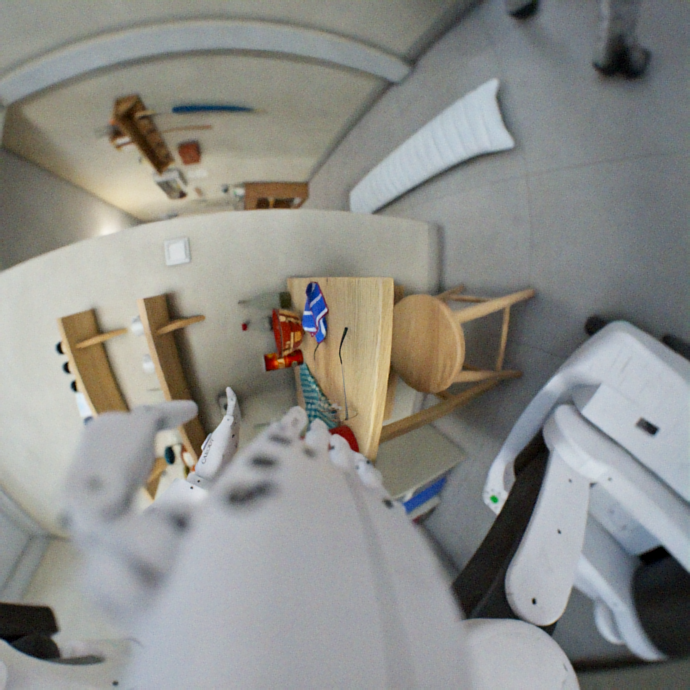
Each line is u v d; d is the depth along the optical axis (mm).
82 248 456
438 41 311
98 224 1492
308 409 570
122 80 396
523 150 330
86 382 451
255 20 297
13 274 363
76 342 430
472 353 755
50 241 898
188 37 295
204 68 507
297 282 555
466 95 355
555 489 137
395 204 1026
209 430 774
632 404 99
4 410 434
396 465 823
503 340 495
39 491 568
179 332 641
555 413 217
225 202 2578
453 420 876
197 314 643
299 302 566
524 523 128
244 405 785
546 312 432
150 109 667
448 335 435
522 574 77
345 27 344
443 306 443
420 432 998
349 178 1393
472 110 359
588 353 179
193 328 652
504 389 611
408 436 986
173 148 1134
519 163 365
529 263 459
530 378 505
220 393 743
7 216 482
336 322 347
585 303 304
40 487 567
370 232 724
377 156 1026
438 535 896
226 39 352
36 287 419
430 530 974
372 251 748
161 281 579
